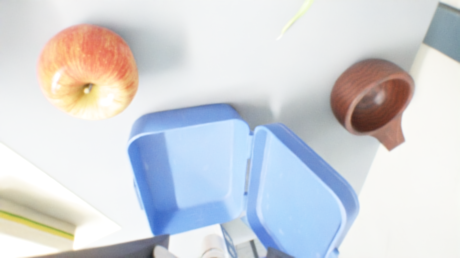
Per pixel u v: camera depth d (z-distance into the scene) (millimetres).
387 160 620
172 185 413
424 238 570
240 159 384
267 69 337
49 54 208
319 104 403
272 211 420
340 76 363
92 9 242
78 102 225
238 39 301
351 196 250
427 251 571
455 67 423
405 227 617
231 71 324
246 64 324
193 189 434
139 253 78
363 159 538
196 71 311
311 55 344
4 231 319
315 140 454
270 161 374
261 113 380
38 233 352
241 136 358
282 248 418
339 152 497
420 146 522
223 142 388
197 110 328
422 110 498
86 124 311
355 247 857
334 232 307
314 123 427
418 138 522
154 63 290
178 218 444
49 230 367
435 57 450
